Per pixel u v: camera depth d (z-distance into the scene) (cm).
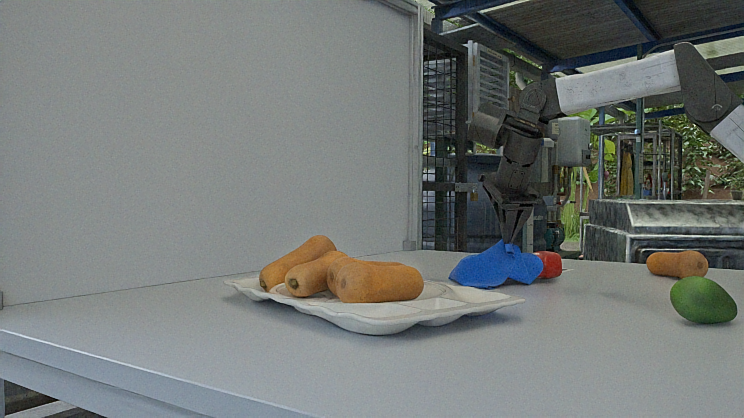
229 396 51.8
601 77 99.5
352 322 71.5
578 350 66.0
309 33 142.0
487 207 305.4
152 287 107.0
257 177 129.5
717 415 46.5
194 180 116.1
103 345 66.8
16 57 89.1
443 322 75.9
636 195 562.4
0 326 75.4
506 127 106.5
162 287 107.1
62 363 66.2
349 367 59.3
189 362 60.6
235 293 101.5
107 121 101.2
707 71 90.8
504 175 108.9
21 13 89.5
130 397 61.2
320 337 71.4
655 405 48.8
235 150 124.3
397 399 50.2
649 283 114.7
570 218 1520.8
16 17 88.9
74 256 97.0
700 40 544.3
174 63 111.8
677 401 49.7
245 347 66.6
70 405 103.9
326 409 47.8
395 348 66.6
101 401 64.0
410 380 55.3
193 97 115.5
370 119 162.6
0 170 87.6
